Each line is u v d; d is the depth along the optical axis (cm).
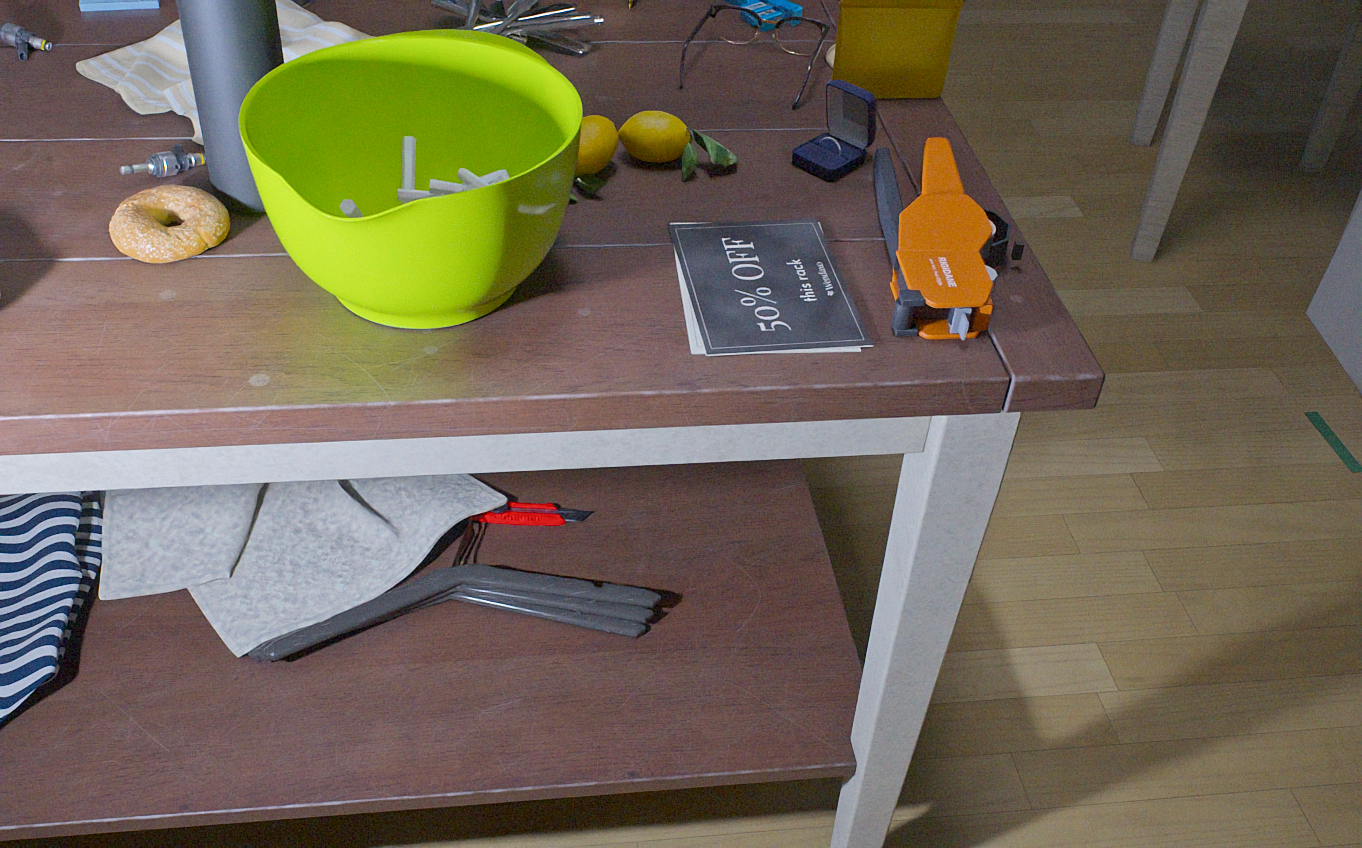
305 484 165.3
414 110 108.0
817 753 140.1
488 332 100.1
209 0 98.3
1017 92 312.9
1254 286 255.4
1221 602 192.3
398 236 89.2
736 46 139.7
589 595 150.8
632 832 159.0
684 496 168.7
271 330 98.9
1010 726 173.7
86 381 93.4
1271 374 234.4
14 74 126.9
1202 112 238.6
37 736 136.8
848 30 127.0
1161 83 286.1
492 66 105.4
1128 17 349.2
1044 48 332.1
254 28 100.8
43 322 98.2
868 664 132.7
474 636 149.7
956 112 303.7
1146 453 216.5
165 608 150.5
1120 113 307.4
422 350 98.0
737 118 127.7
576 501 167.0
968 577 119.1
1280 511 207.6
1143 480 211.5
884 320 103.9
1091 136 298.2
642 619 150.2
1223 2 225.8
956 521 113.9
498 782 135.4
